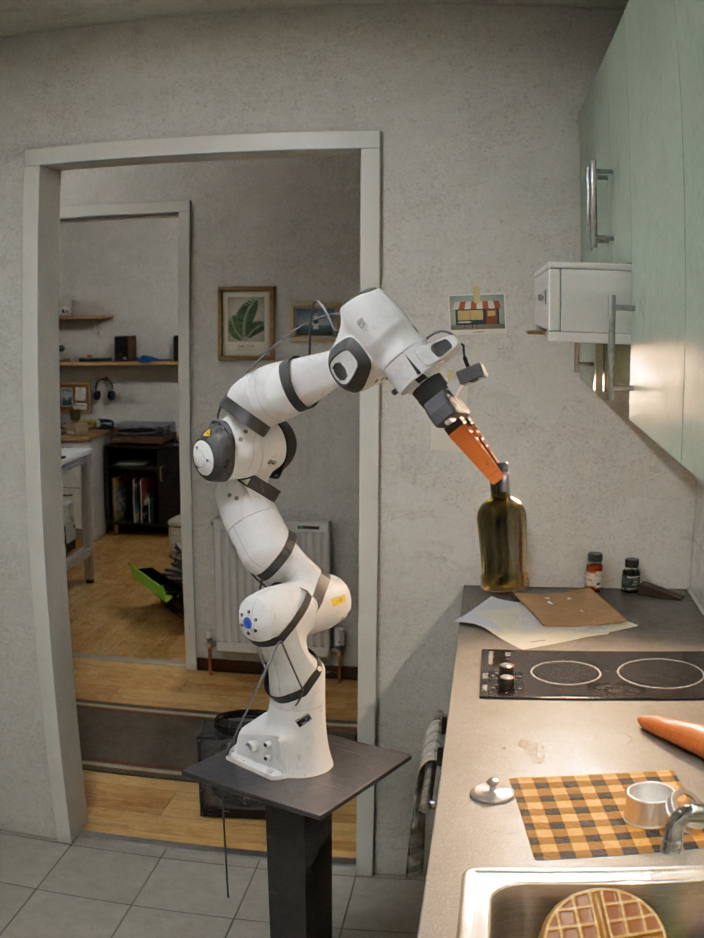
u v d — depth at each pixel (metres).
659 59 1.288
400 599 2.845
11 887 2.783
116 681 4.603
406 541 2.819
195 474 4.663
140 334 7.748
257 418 1.980
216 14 2.674
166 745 3.908
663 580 2.740
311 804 1.926
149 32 2.705
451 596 2.825
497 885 1.285
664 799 1.471
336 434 4.552
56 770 3.053
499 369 2.720
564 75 2.579
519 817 1.484
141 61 2.721
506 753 1.721
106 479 7.518
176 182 4.482
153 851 3.081
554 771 1.642
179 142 2.722
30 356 2.866
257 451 2.046
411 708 2.887
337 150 2.703
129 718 4.163
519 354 2.707
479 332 2.711
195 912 2.734
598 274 1.688
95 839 3.132
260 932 2.643
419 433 2.772
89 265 7.724
